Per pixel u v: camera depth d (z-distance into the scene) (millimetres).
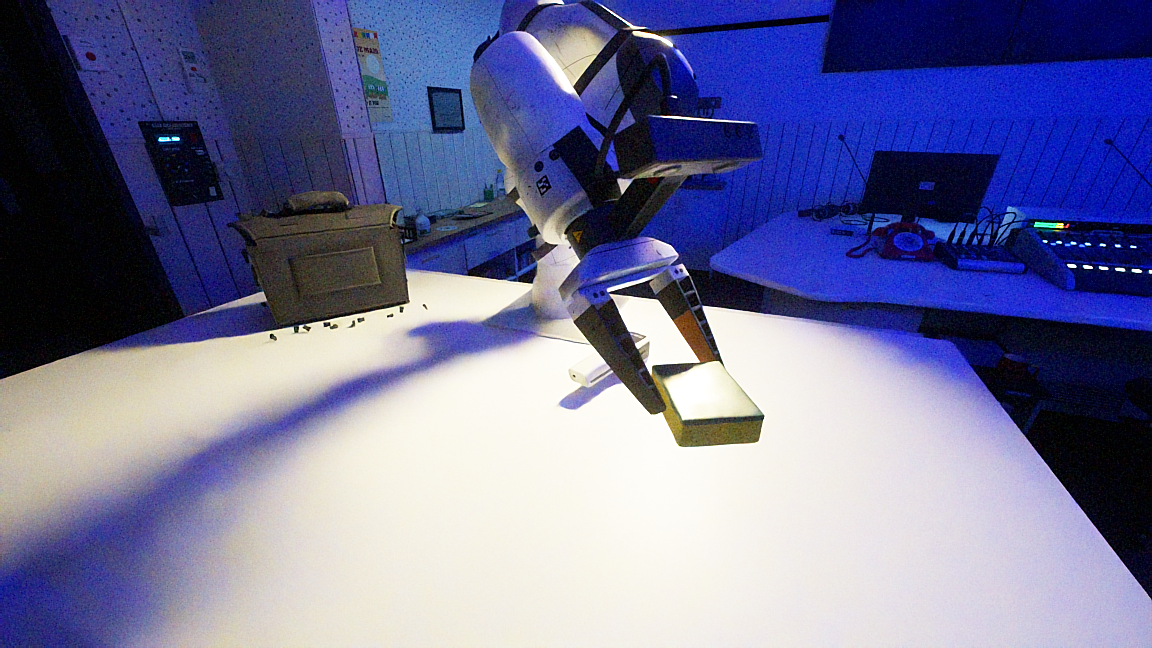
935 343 1018
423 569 523
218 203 1761
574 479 650
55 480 667
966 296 1549
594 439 731
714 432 296
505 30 580
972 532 556
